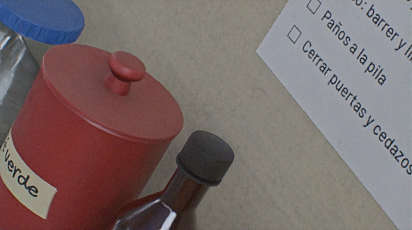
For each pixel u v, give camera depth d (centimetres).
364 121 54.1
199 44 66.4
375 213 52.8
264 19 61.6
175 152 67.1
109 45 75.0
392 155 52.3
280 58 60.0
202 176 47.5
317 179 56.5
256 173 60.6
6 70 79.1
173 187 48.6
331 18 57.0
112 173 54.1
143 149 54.0
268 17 61.3
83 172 53.7
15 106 74.9
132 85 57.7
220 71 64.4
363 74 54.6
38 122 53.9
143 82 58.9
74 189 54.2
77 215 55.3
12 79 78.3
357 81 54.9
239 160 61.9
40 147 54.0
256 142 60.9
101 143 52.8
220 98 64.1
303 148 57.7
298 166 57.8
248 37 62.6
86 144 52.8
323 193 56.0
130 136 52.7
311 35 58.1
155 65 70.0
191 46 67.1
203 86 65.6
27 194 55.0
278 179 59.0
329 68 56.7
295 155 58.1
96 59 58.2
